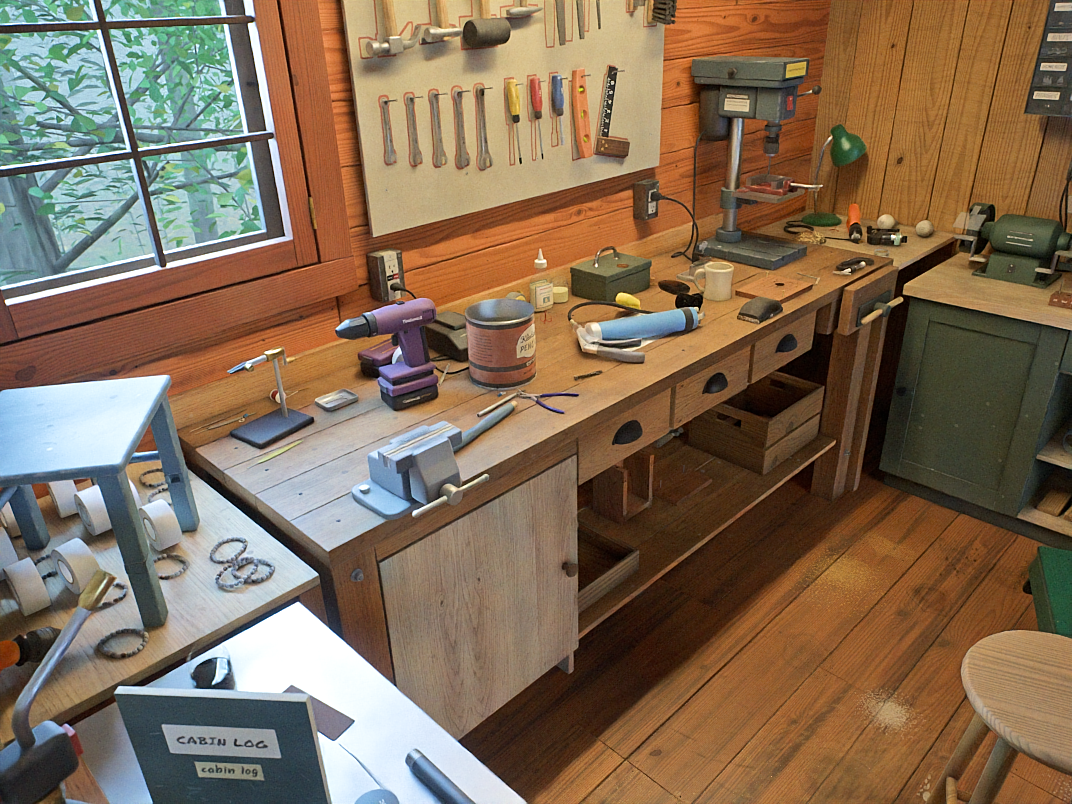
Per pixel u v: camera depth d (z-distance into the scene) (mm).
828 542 2778
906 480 3015
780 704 2161
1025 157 2774
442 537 1551
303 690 1111
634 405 1825
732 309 2256
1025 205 2822
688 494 2570
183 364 1702
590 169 2349
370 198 1860
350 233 1889
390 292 1958
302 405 1800
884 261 2601
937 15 2816
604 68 2265
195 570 1352
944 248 3019
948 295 2614
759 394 3003
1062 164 2706
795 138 3167
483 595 1694
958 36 2793
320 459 1586
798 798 1912
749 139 2944
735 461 2745
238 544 1413
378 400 1811
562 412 1725
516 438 1638
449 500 1359
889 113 3034
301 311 1860
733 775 1971
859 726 2091
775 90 2402
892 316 3289
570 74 2181
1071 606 2226
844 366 2767
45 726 643
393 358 1880
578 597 2089
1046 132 2708
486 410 1737
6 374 1459
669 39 2471
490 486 1608
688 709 2154
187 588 1311
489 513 1628
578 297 2382
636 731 2095
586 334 2014
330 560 1333
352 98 1792
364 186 1851
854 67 3067
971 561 2669
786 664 2287
